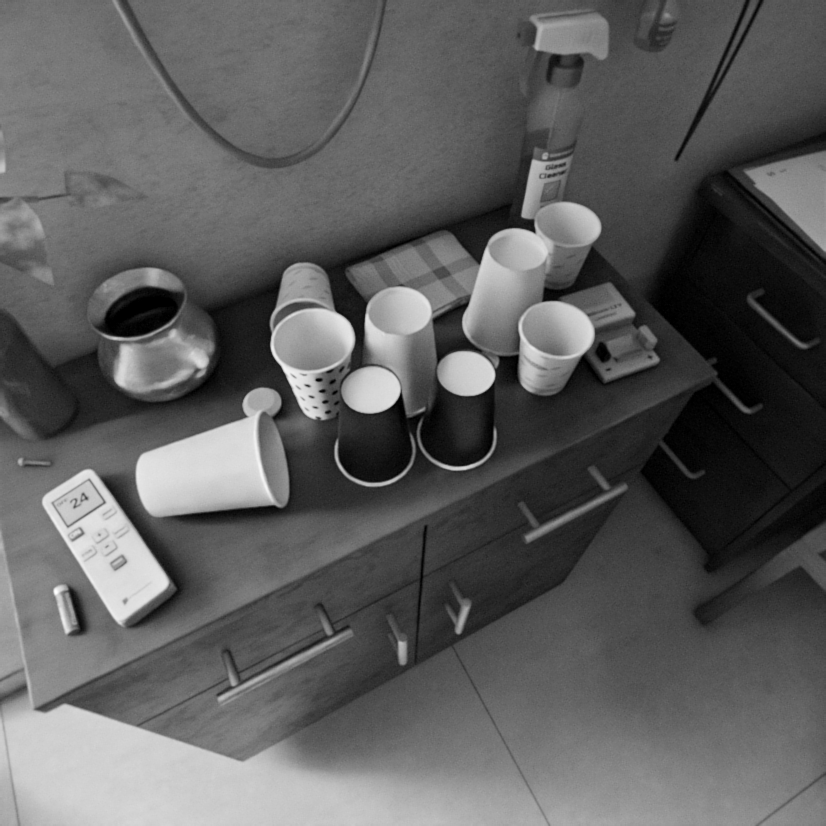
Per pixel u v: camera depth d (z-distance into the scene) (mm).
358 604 709
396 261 747
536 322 641
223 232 656
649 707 1224
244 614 547
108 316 590
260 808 1128
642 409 647
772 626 1310
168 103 531
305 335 609
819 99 1004
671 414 728
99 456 612
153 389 595
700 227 1014
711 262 1022
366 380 538
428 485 597
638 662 1269
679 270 1092
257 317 712
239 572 550
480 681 1247
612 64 737
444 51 619
